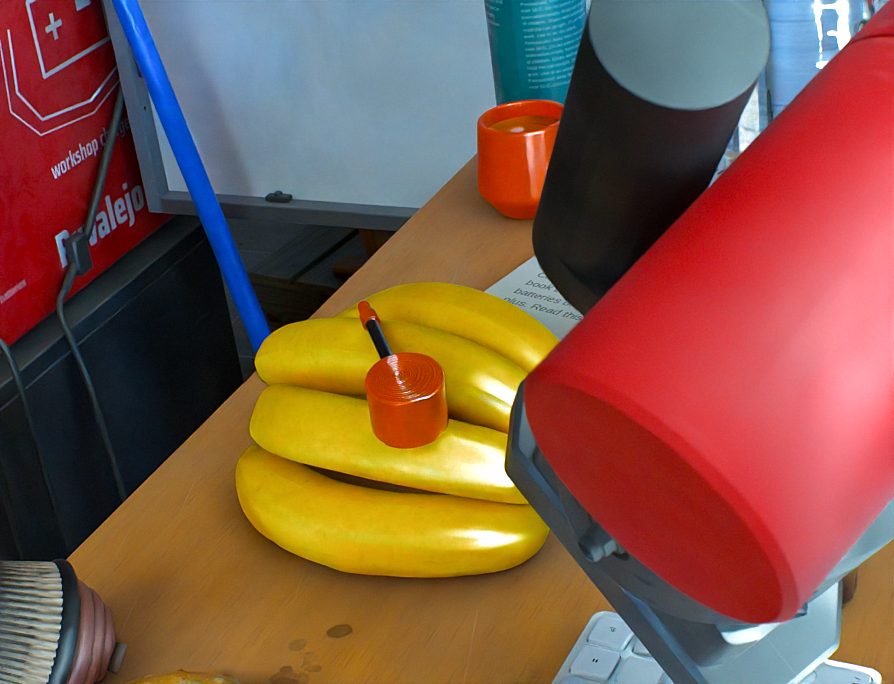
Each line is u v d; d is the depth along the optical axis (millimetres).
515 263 967
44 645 627
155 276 1718
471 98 1485
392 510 688
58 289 1604
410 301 749
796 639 464
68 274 1605
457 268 971
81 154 1616
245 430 836
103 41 1629
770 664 461
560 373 283
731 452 265
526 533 688
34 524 1572
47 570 648
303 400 712
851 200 283
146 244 1754
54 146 1576
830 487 272
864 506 280
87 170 1627
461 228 1021
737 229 287
